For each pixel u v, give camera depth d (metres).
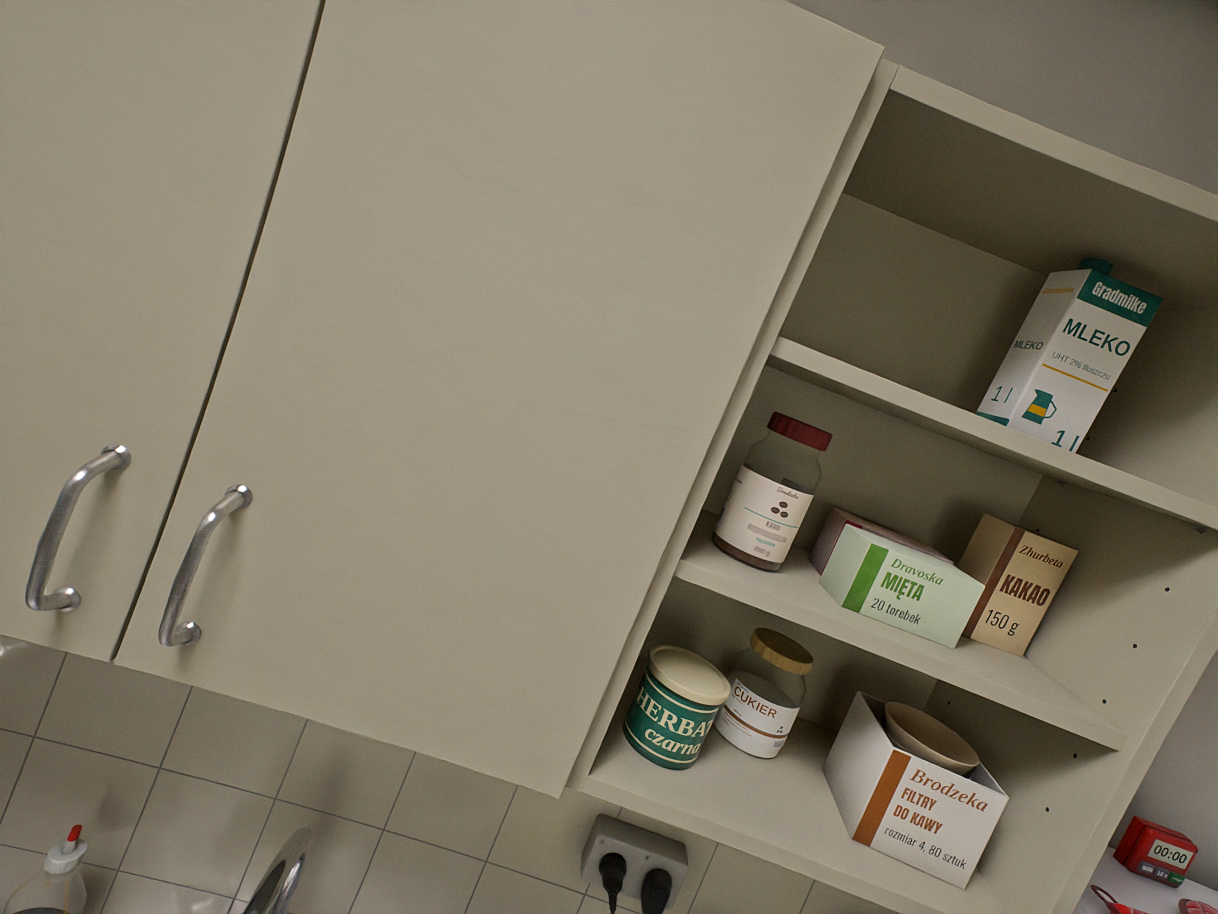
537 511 0.598
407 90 0.538
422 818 0.989
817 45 0.543
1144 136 0.874
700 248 0.565
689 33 0.538
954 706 0.919
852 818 0.754
